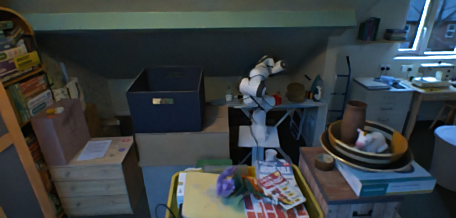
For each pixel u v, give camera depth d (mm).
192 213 1066
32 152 1940
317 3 1997
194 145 1789
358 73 3639
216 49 2892
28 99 1913
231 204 1158
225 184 1122
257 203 1187
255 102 1807
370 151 1084
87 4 1889
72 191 2156
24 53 1900
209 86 4138
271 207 1183
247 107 2488
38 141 1937
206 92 4177
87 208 2242
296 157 3132
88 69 3430
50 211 1841
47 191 2081
